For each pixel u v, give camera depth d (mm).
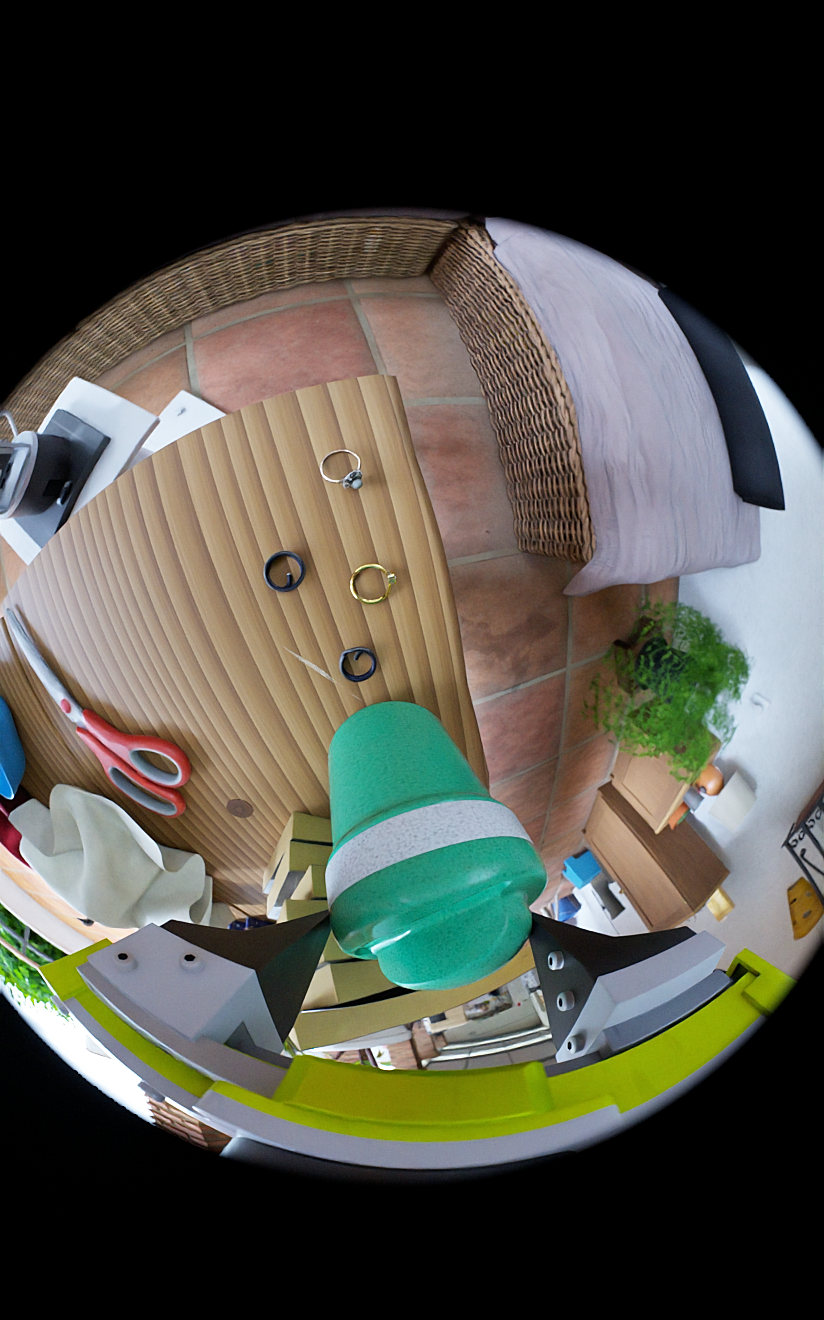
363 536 135
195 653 141
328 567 139
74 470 113
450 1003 114
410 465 122
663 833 1010
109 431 116
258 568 130
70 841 123
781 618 391
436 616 164
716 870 689
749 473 157
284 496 116
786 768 422
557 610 798
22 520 99
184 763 161
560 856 1771
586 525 414
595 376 191
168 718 154
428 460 539
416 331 337
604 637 891
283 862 195
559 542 509
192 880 206
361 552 139
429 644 171
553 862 1796
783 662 422
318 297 224
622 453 257
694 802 783
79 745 141
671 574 335
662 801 945
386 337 342
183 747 165
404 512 133
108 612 114
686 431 185
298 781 199
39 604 90
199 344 229
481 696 882
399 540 140
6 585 303
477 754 226
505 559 693
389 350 367
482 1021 5582
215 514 111
